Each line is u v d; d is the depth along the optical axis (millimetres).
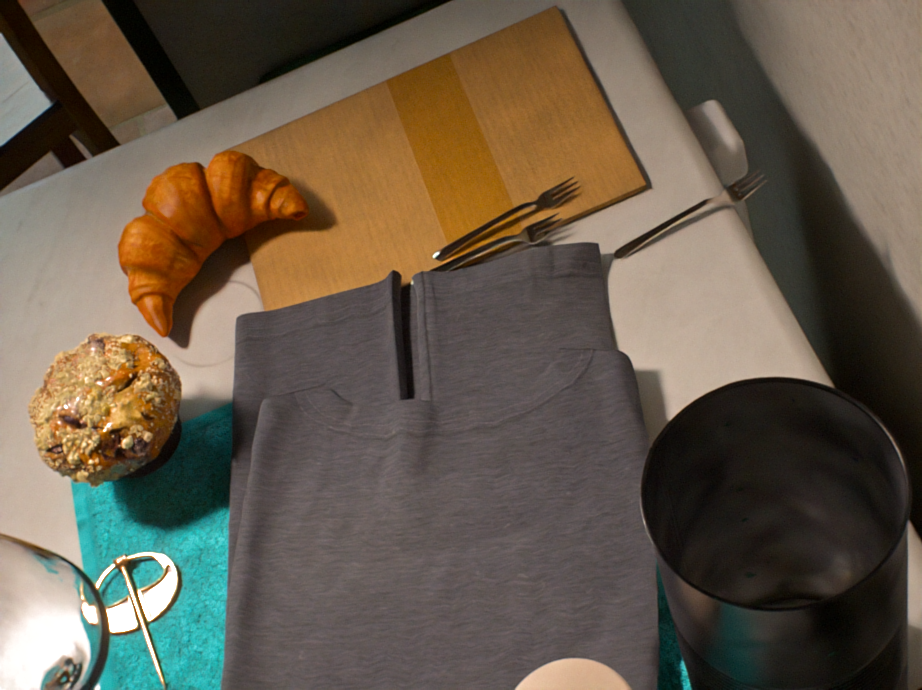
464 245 960
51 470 962
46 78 1762
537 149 990
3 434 989
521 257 931
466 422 882
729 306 888
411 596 829
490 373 898
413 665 804
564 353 883
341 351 939
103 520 924
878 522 663
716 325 883
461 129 1019
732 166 997
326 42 2161
